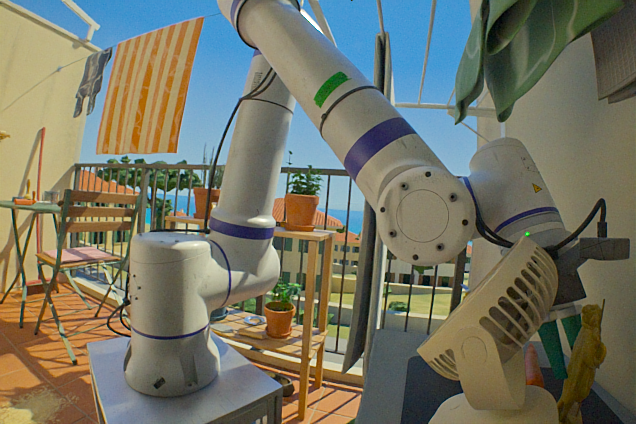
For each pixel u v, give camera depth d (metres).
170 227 1.093
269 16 0.381
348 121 0.300
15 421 0.494
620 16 0.182
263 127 0.562
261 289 0.620
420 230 0.246
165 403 0.363
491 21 0.252
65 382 0.773
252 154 0.560
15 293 1.316
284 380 1.100
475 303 0.171
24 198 1.172
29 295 1.344
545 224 0.293
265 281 0.620
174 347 0.408
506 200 0.335
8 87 1.234
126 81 1.311
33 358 0.823
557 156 0.494
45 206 1.221
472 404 0.165
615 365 0.259
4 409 0.512
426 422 0.249
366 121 0.292
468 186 0.371
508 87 0.381
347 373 1.194
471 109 0.844
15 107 1.309
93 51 1.839
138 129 1.243
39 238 1.562
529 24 0.294
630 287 0.266
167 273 0.409
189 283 0.435
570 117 0.441
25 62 1.313
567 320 0.274
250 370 0.512
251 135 0.558
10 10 1.105
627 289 0.271
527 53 0.310
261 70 0.556
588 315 0.225
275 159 0.592
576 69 0.408
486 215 0.352
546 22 0.245
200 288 0.456
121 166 1.654
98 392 0.338
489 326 0.192
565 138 0.462
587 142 0.390
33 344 0.914
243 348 1.331
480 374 0.152
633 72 0.176
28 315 1.132
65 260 1.037
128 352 0.413
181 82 1.190
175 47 1.218
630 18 0.168
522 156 0.350
